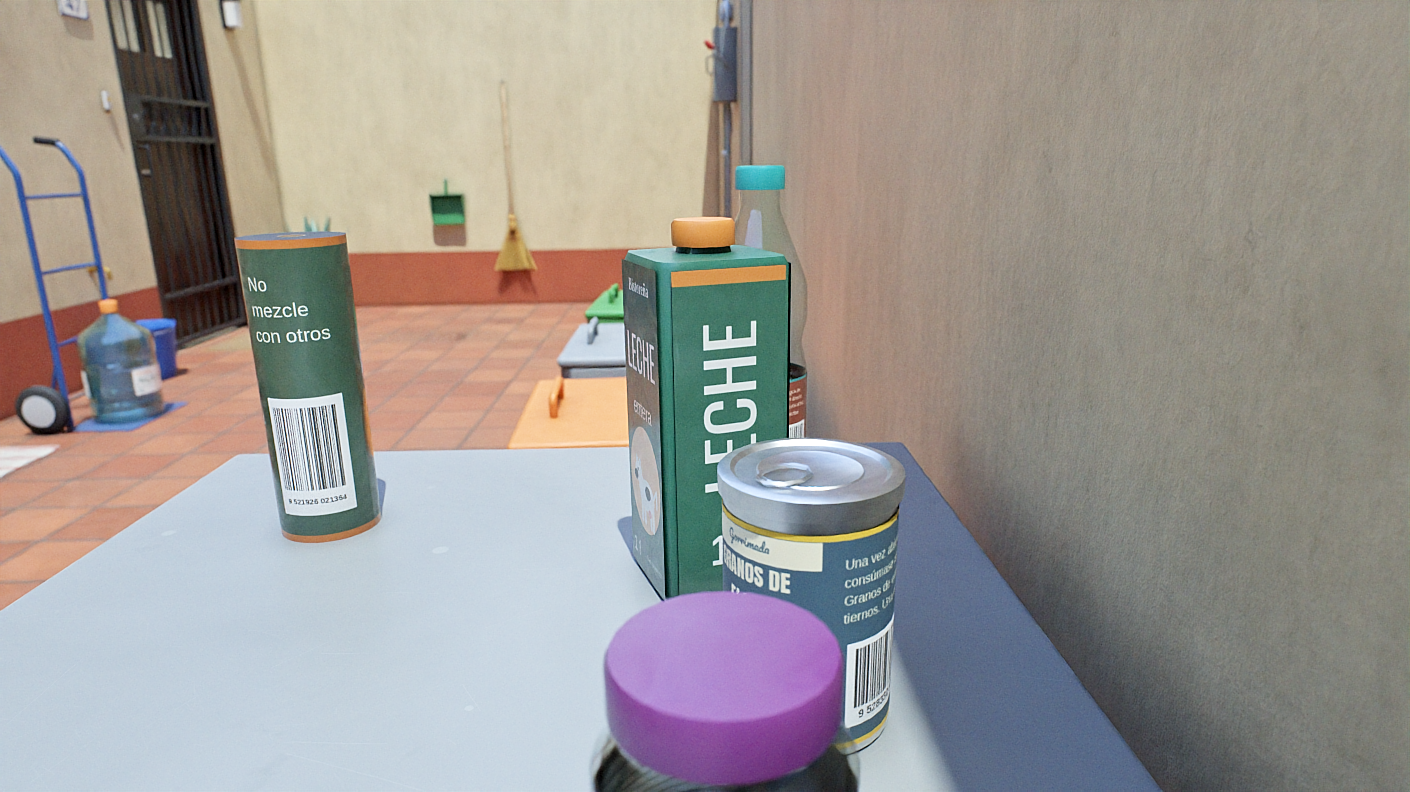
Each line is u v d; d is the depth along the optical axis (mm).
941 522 560
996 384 612
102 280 3660
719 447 441
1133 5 415
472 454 704
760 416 445
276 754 350
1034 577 549
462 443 3248
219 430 3452
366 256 6250
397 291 6322
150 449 3234
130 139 4494
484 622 447
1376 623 273
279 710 378
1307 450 302
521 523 569
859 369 1116
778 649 218
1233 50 339
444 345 4979
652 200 6175
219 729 366
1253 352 330
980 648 417
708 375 428
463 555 524
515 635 435
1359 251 277
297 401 519
